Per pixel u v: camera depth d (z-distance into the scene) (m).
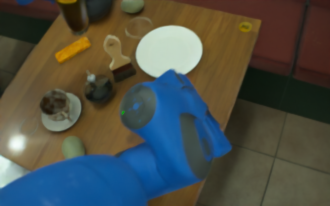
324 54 1.243
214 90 0.898
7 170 1.013
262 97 1.611
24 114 0.958
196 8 1.062
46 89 0.991
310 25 1.324
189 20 1.039
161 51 0.985
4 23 2.063
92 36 1.071
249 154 1.560
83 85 0.976
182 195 0.770
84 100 0.948
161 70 0.948
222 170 1.542
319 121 1.576
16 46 2.183
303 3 1.391
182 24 1.035
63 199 0.236
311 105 1.490
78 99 0.932
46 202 0.226
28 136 0.917
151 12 1.083
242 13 1.410
